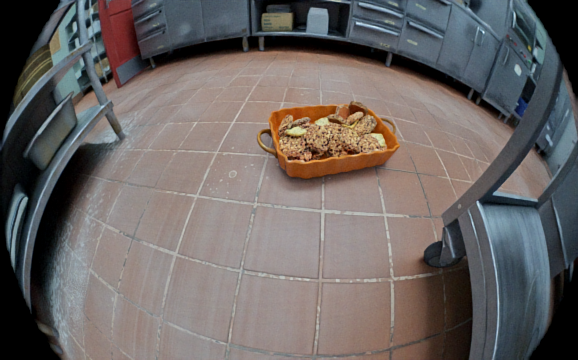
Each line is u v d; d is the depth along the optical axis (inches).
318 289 12.26
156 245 13.30
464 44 30.28
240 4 35.19
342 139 17.00
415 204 17.01
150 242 13.36
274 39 63.07
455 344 7.27
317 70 38.51
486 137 29.64
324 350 9.26
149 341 7.68
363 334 9.87
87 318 5.94
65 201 13.89
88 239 11.73
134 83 42.98
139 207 15.43
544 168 31.79
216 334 9.54
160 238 13.76
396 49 41.92
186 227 14.70
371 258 13.73
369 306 11.25
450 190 18.28
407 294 11.54
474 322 4.21
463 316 8.93
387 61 47.79
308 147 17.65
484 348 2.35
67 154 10.54
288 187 17.85
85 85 55.60
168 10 32.13
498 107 40.23
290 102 27.92
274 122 21.45
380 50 62.92
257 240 14.52
